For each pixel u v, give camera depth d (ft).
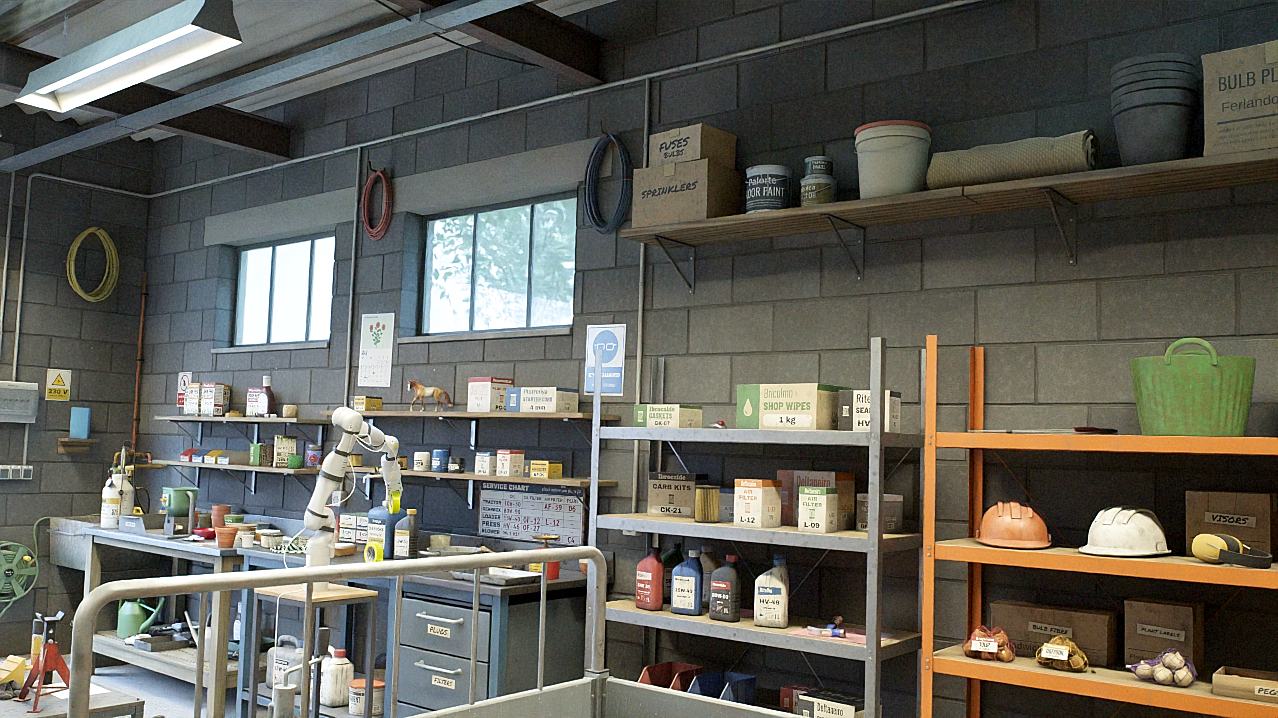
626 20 15.708
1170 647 10.043
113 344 23.505
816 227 13.127
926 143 12.086
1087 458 11.216
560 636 14.483
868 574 11.156
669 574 13.819
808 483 12.616
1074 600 11.170
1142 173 10.175
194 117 19.317
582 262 15.851
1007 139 12.019
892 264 12.772
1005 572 11.643
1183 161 9.955
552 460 15.903
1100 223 11.318
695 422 13.470
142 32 13.484
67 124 22.808
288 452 19.158
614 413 15.243
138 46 13.231
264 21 17.274
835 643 11.336
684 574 12.925
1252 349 10.327
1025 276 11.768
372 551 16.255
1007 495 11.697
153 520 20.481
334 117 20.027
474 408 16.123
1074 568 9.895
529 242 17.133
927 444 10.873
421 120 18.433
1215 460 10.451
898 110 12.883
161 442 22.978
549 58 14.908
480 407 16.019
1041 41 11.866
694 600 12.843
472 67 17.731
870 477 11.232
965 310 12.166
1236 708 8.976
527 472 15.150
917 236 12.619
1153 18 11.141
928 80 12.670
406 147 18.630
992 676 10.281
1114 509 10.097
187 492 19.412
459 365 17.333
